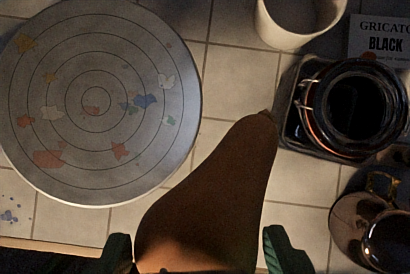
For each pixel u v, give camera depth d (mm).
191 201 173
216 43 460
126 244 172
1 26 456
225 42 460
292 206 460
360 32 442
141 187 335
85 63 335
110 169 334
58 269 619
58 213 456
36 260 1348
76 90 334
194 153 459
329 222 440
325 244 460
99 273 145
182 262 156
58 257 647
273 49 461
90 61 335
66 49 334
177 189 186
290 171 460
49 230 456
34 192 456
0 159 455
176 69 336
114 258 157
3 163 455
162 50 336
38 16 334
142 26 336
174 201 177
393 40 442
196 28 460
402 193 462
